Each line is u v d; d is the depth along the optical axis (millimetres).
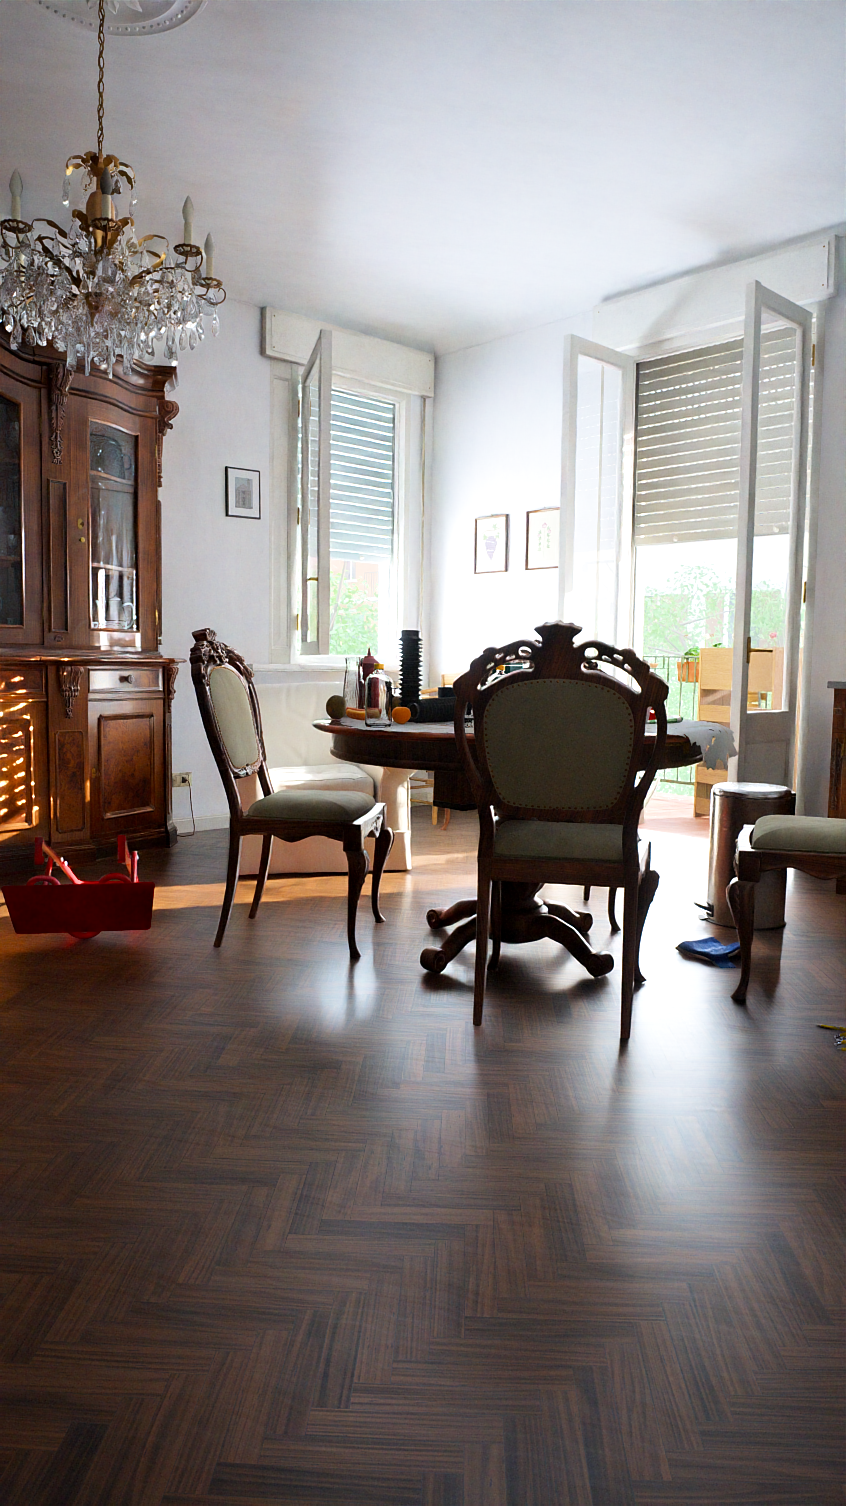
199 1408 1269
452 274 5421
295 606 6010
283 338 5732
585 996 2927
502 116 3808
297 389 5892
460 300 5816
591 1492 1143
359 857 3209
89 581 4645
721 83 3543
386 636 6799
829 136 3881
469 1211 1758
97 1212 1728
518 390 6077
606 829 2841
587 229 4815
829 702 4750
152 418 4965
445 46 3363
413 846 5293
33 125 3887
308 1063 2406
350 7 3158
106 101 3718
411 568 6614
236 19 3223
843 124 3788
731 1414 1269
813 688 4805
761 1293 1526
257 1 3129
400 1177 1873
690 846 5407
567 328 5775
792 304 4546
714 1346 1403
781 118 3763
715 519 5327
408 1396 1299
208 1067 2370
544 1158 1954
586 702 2477
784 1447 1211
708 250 4998
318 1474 1165
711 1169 1915
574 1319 1463
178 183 4388
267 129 3925
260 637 5859
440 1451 1205
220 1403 1279
